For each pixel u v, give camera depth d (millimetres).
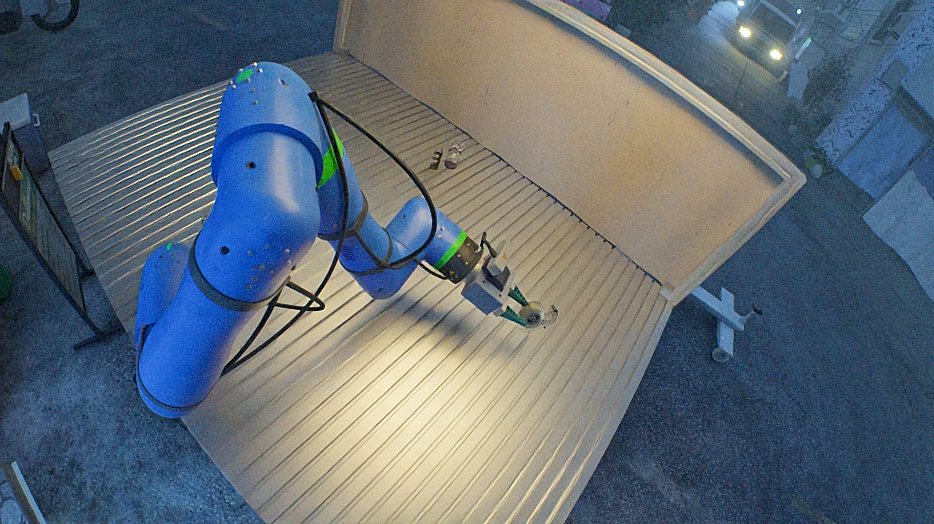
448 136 1507
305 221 341
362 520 688
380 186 1234
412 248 811
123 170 958
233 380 757
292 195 335
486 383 945
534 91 1298
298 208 334
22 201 878
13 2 1853
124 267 802
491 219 1294
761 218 1003
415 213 825
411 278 1062
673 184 1170
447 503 747
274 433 725
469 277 875
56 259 1091
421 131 1476
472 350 988
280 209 322
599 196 1354
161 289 562
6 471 860
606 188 1322
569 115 1266
